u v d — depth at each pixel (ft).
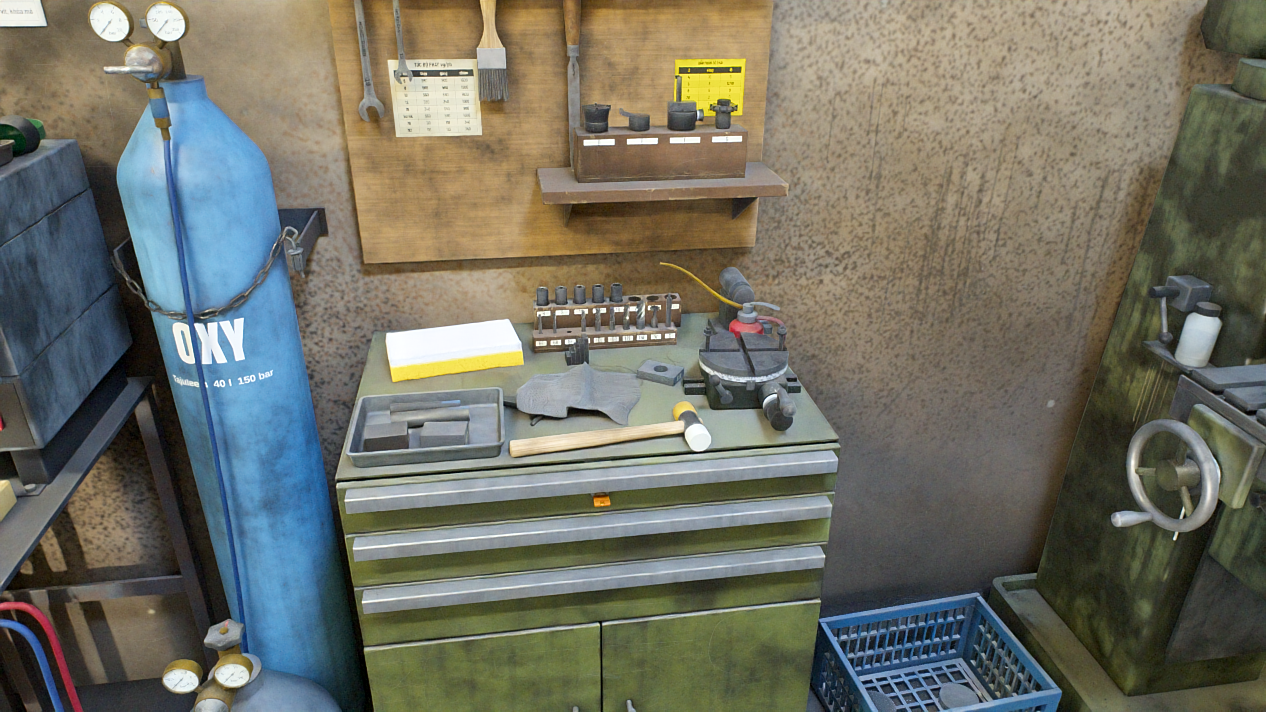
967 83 5.497
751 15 5.014
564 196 4.759
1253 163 4.843
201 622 6.089
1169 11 5.497
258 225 4.465
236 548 5.127
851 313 6.112
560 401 4.618
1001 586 7.042
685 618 4.701
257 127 4.945
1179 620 5.812
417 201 5.186
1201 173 5.205
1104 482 6.234
